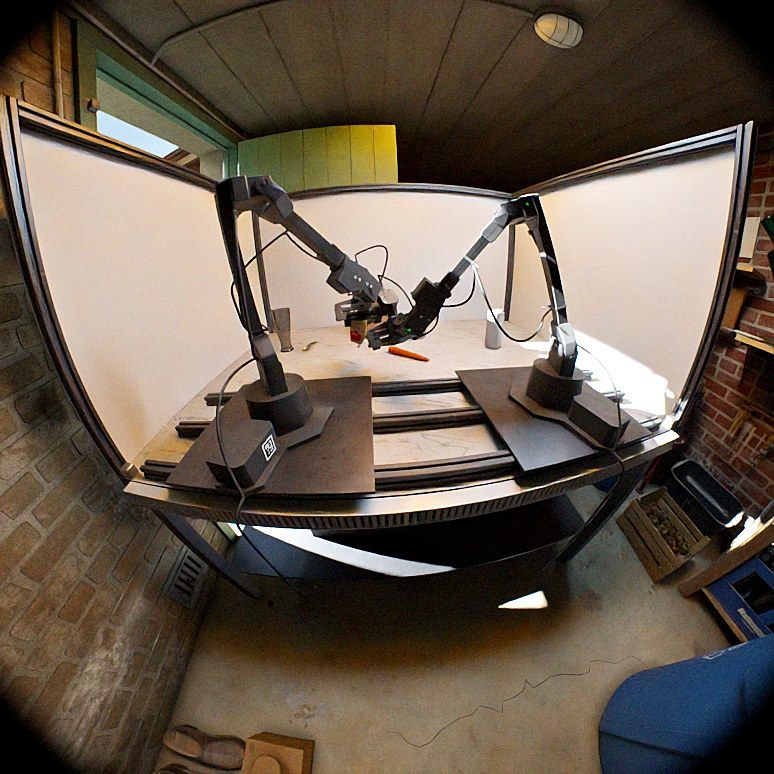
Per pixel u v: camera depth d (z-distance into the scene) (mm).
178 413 574
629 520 817
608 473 363
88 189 204
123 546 389
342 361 858
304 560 711
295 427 439
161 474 342
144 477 351
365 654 550
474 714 324
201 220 632
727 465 542
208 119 604
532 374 491
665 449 373
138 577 393
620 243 515
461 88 705
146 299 450
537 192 846
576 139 901
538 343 982
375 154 1012
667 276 380
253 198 280
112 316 346
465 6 247
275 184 279
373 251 1174
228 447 328
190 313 644
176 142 680
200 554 502
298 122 983
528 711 291
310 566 692
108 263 311
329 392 586
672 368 408
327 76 617
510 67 488
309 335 1199
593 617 502
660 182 298
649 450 353
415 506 339
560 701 286
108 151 206
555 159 1271
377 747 257
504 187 2240
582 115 651
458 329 1187
